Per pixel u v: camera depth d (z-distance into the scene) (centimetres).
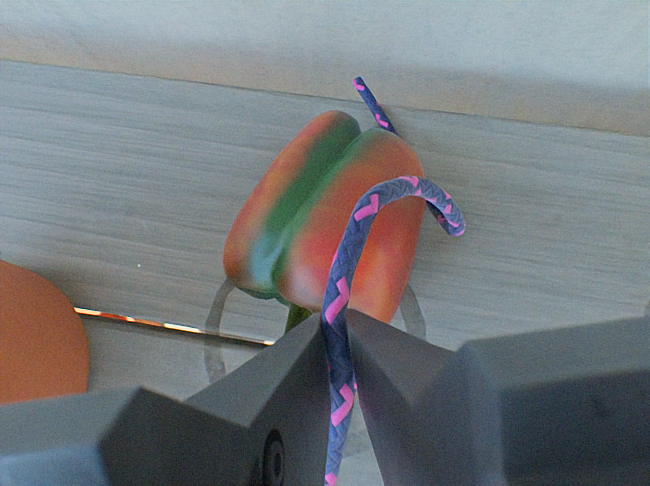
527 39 22.4
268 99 23.8
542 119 29.2
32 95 24.8
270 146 23.4
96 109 24.4
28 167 24.1
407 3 21.4
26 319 17.6
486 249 21.8
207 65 29.4
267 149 23.4
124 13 25.6
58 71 24.9
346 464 20.8
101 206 23.5
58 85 24.8
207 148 23.6
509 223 22.0
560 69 24.2
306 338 8.3
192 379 21.8
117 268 22.9
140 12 25.2
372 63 26.3
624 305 21.0
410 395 5.1
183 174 23.5
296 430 6.7
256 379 6.5
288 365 6.9
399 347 7.0
